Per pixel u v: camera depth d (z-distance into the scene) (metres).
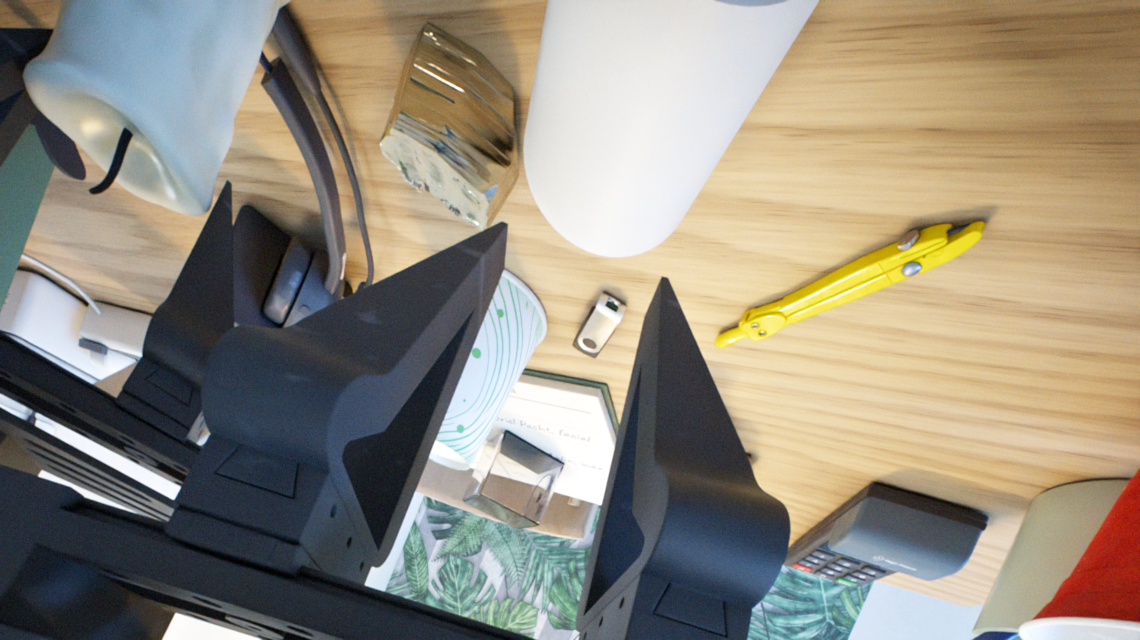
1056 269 0.178
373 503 0.110
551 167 0.154
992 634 0.288
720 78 0.116
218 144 0.154
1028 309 0.196
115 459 0.977
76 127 0.147
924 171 0.166
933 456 0.302
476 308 0.106
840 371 0.266
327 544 0.082
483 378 0.310
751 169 0.187
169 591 0.075
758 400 0.318
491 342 0.305
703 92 0.118
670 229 0.172
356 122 0.239
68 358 0.734
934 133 0.156
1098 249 0.167
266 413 0.069
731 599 0.076
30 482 0.070
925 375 0.246
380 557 0.114
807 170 0.180
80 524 0.070
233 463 0.073
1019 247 0.176
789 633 1.400
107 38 0.128
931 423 0.276
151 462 0.165
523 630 1.682
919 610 1.300
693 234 0.223
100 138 0.151
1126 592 0.192
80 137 0.150
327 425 0.069
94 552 0.069
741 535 0.070
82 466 0.146
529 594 1.689
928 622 1.290
